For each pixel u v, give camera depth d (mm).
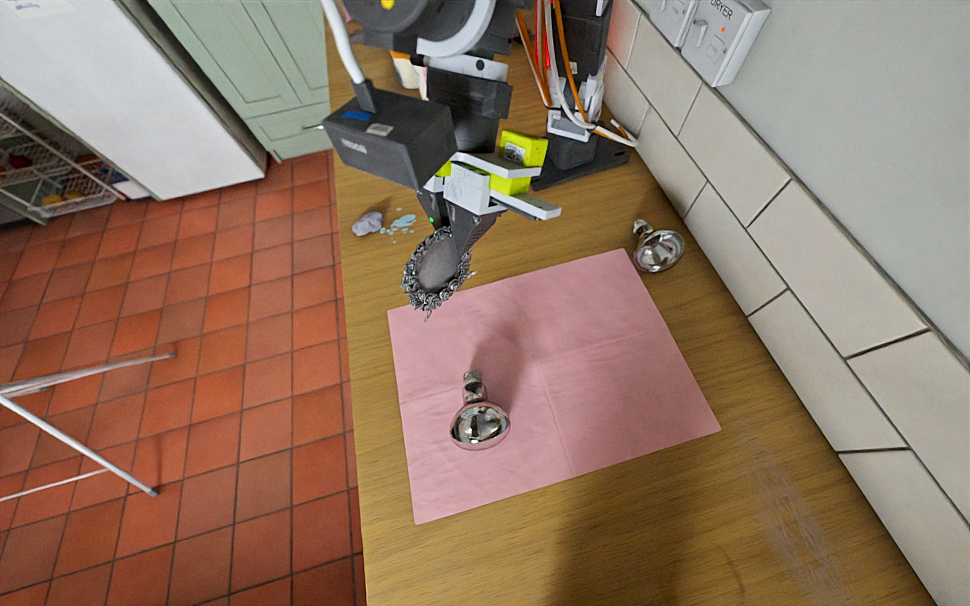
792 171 421
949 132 286
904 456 376
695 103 531
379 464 479
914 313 335
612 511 441
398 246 644
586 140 634
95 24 1264
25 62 1301
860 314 381
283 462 1319
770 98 425
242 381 1471
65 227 1916
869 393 397
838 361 419
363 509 455
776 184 437
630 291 578
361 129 205
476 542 433
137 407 1442
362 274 620
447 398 512
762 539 421
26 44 1261
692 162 572
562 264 608
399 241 649
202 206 1938
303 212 1882
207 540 1216
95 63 1355
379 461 480
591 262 607
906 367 352
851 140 354
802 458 457
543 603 403
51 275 1774
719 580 405
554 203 672
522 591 409
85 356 1558
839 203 381
